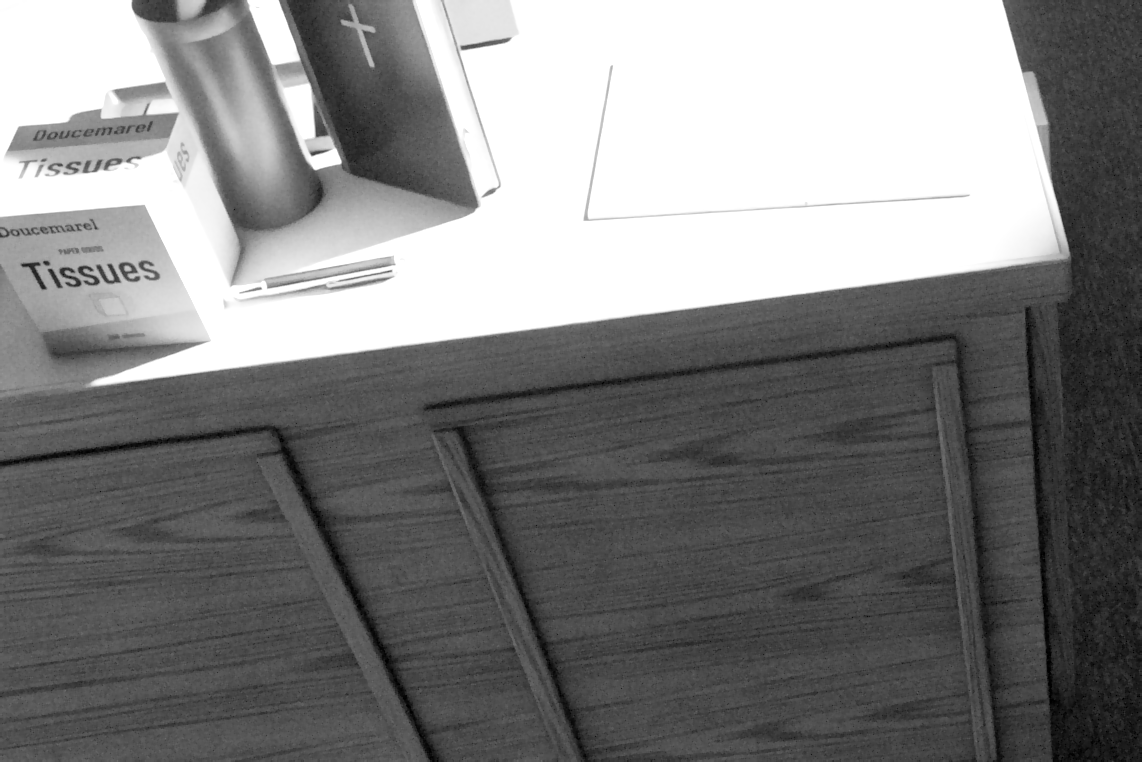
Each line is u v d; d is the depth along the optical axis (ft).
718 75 5.275
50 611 5.457
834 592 5.940
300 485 5.238
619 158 5.028
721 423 5.340
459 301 4.673
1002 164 4.975
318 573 5.483
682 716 6.271
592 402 5.172
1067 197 10.117
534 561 5.625
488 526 5.454
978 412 5.468
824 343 5.184
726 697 6.235
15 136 4.488
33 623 5.482
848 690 6.311
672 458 5.408
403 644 5.798
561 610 5.800
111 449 5.056
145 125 4.500
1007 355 5.324
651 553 5.680
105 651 5.613
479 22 5.375
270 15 5.592
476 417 5.145
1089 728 7.726
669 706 6.222
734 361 5.180
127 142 4.455
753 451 5.439
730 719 6.323
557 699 6.069
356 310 4.663
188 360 4.558
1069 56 11.020
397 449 5.217
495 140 5.128
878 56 5.311
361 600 5.629
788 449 5.455
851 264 4.717
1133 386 9.099
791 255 4.749
